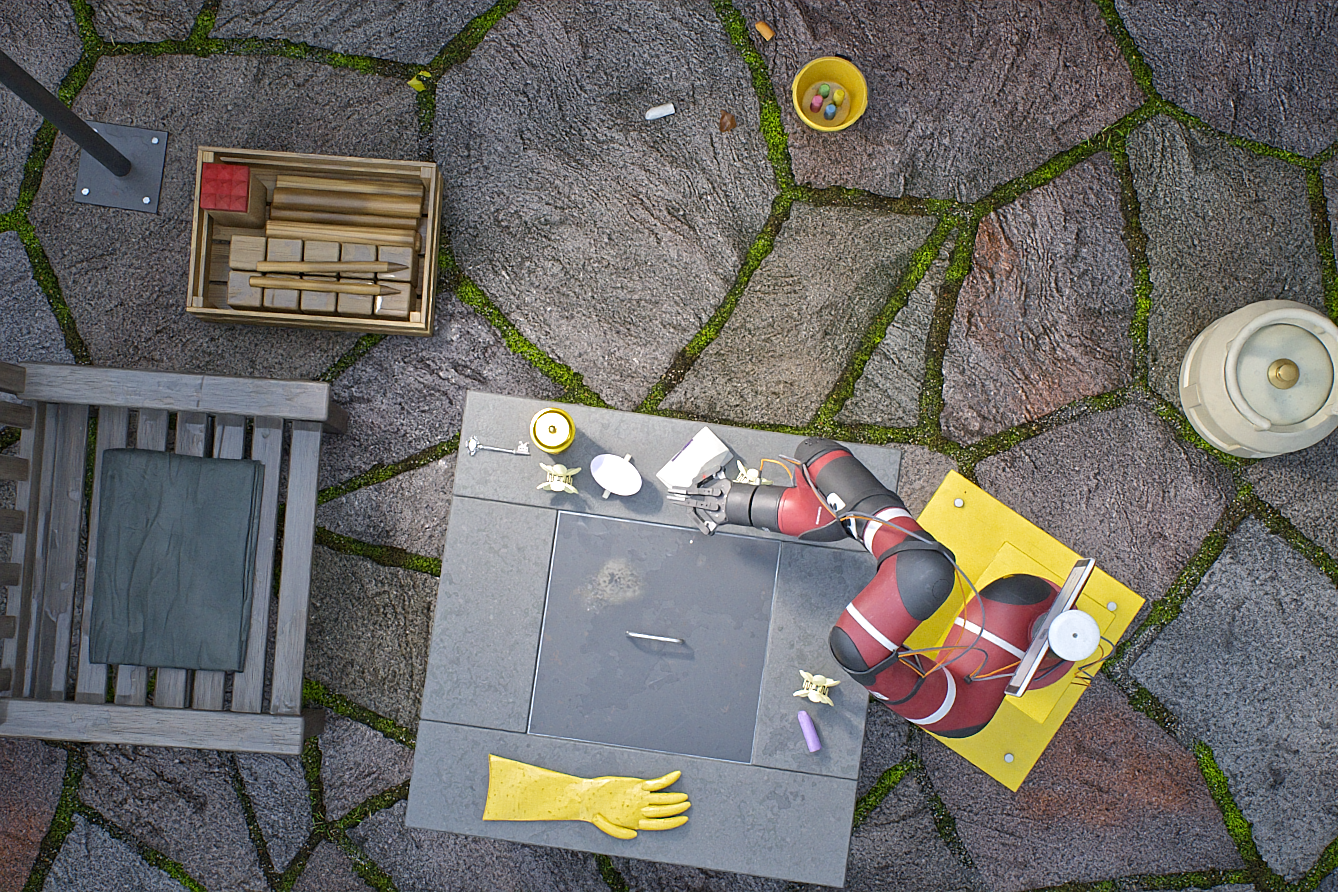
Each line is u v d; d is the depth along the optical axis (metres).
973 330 5.824
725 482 4.959
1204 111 5.846
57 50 5.856
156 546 5.376
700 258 5.831
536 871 5.765
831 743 5.120
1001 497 5.805
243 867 5.766
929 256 5.823
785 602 5.134
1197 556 5.795
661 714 5.131
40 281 5.826
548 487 5.138
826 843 5.110
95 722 5.158
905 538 4.481
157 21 5.858
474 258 5.832
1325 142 5.843
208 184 5.529
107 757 5.780
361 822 5.771
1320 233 5.827
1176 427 5.814
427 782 5.117
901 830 5.770
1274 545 5.801
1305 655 5.789
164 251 5.833
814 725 5.122
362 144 5.843
